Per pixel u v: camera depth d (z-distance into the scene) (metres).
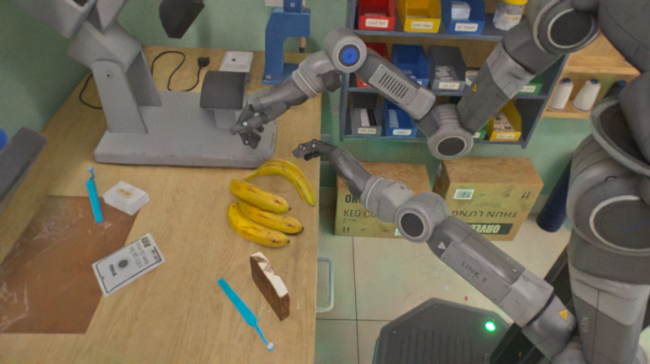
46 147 1.017
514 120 1.530
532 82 1.413
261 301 0.757
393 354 1.241
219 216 0.892
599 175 0.384
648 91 0.355
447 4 1.242
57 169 0.966
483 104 0.822
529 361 0.950
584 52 1.459
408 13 1.316
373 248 1.822
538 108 1.427
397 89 0.805
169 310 0.736
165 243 0.836
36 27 1.063
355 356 1.484
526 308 0.582
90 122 1.094
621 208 0.377
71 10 0.779
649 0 0.453
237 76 0.973
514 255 1.836
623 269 0.431
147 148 0.966
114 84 0.910
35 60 1.063
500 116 1.568
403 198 0.687
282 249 0.840
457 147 0.893
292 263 0.818
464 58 1.471
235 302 0.739
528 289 0.585
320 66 0.749
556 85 1.441
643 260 0.417
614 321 0.478
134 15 1.372
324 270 1.729
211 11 1.364
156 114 1.059
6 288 0.751
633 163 0.348
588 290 0.480
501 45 0.770
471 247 0.619
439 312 1.346
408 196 0.697
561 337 0.584
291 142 1.080
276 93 0.764
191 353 0.685
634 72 1.411
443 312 1.347
